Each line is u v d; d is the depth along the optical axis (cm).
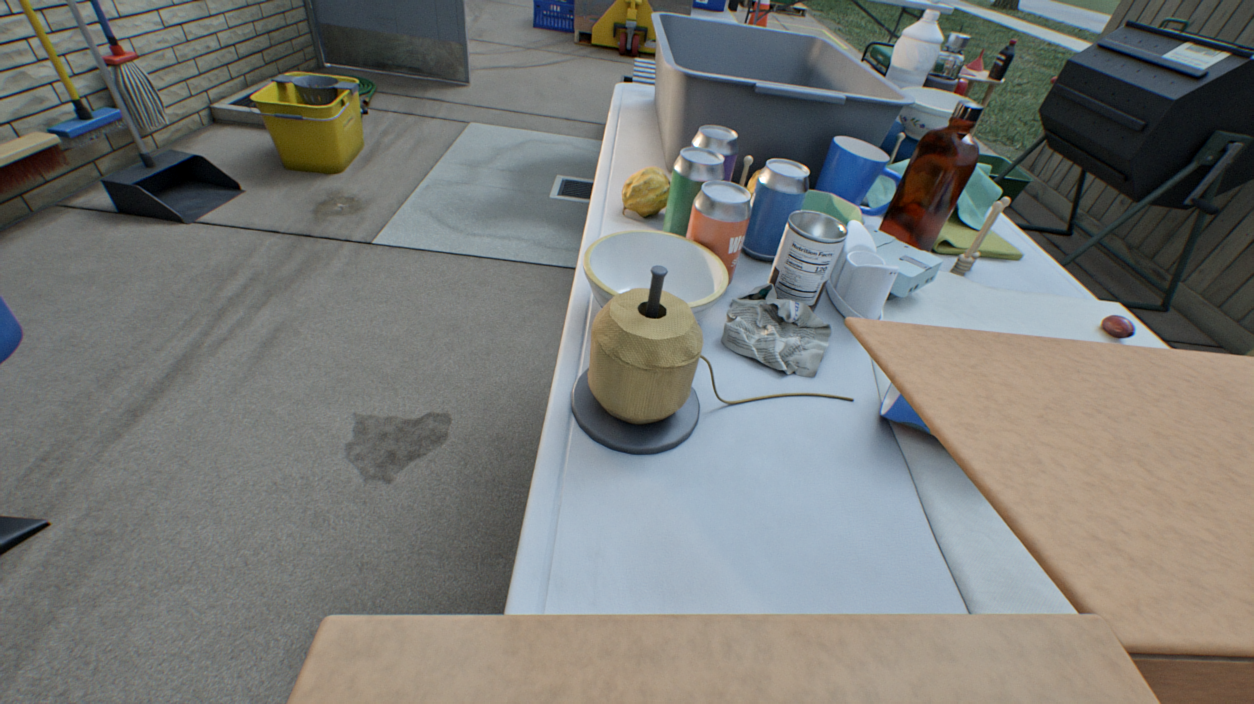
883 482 46.0
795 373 55.5
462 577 108.5
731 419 49.2
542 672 9.1
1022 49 892.1
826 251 58.3
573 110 342.5
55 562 100.4
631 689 8.9
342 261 185.0
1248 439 18.5
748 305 61.0
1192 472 16.3
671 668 9.2
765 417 50.0
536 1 502.0
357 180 231.3
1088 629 10.0
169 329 149.6
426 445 131.7
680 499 41.9
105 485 113.0
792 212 67.4
